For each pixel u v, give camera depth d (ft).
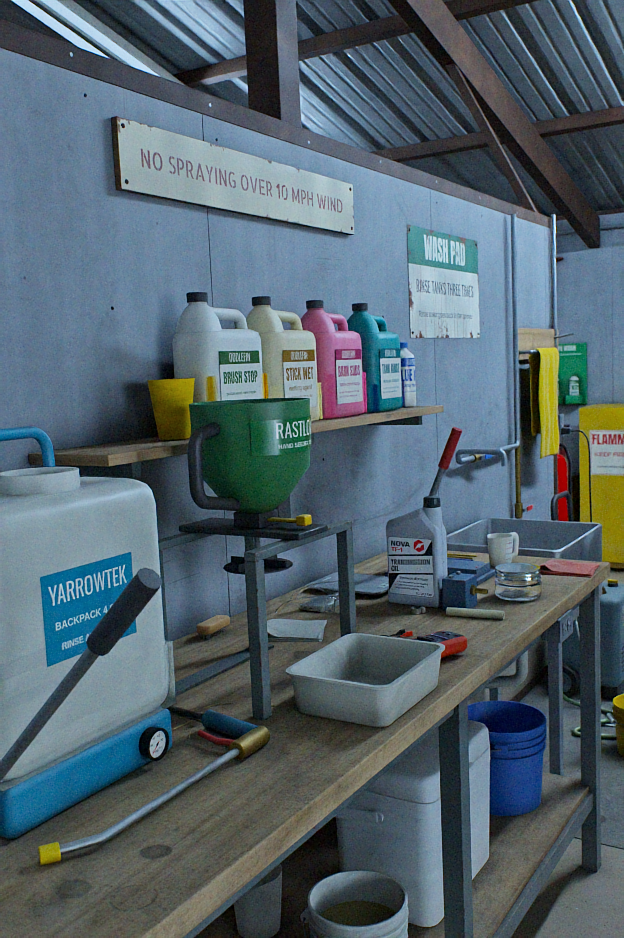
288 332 6.889
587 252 21.294
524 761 8.050
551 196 18.528
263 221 7.445
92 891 3.443
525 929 7.866
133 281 6.182
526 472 13.066
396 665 5.585
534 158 17.113
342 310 8.556
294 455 5.276
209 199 6.762
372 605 7.323
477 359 11.401
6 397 5.313
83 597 4.100
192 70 16.528
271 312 6.830
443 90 16.540
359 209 8.782
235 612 7.251
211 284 6.900
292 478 5.341
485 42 14.943
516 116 16.244
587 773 8.606
